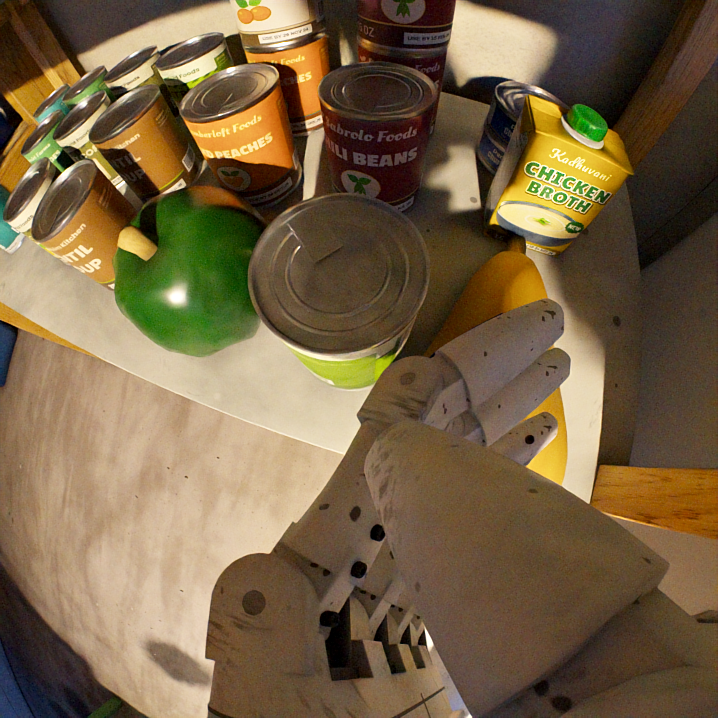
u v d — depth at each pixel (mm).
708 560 122
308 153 288
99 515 731
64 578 667
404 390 60
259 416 235
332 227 144
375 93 166
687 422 220
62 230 159
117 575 686
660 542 196
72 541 705
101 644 606
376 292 137
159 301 158
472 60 269
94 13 173
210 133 181
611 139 143
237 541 721
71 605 639
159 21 235
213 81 183
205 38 212
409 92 168
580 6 134
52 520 719
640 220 379
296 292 138
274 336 247
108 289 258
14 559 661
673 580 152
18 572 647
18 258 290
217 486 754
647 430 285
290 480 755
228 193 183
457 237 262
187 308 162
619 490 179
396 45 171
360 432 57
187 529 728
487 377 61
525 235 240
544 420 88
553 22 172
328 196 144
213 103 172
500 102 208
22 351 863
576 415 226
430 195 272
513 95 217
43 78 247
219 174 229
